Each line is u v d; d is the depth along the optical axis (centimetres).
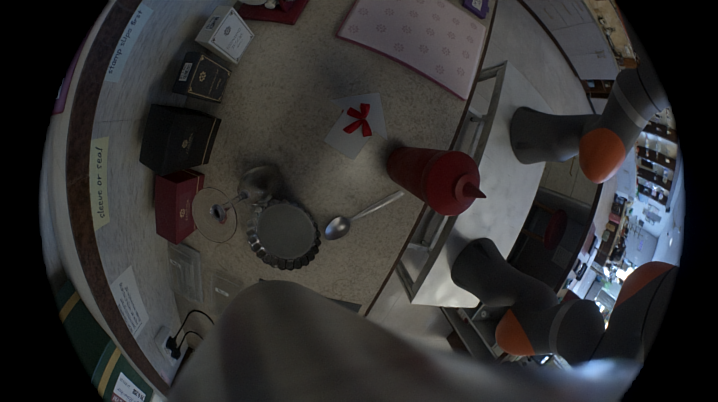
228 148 33.7
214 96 27.5
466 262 66.9
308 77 32.4
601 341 8.5
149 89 16.5
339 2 27.6
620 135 15.3
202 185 34.2
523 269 148.1
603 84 86.5
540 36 107.7
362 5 27.6
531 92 55.9
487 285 55.9
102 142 9.7
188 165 26.6
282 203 38.5
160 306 32.5
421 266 159.1
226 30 19.2
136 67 10.8
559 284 72.9
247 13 23.9
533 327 30.0
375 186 40.4
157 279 32.0
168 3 7.9
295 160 36.7
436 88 36.0
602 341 8.1
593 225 63.2
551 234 95.4
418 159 25.9
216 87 26.7
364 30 29.6
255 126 33.5
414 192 27.4
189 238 37.3
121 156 15.3
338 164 38.1
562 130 39.5
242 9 23.2
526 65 118.7
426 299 75.7
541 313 30.5
